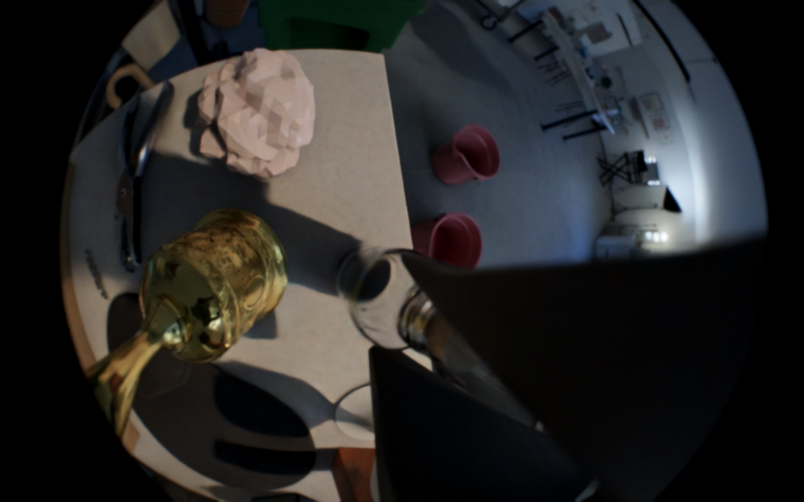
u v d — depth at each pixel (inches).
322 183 4.65
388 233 5.48
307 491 3.73
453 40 52.10
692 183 63.23
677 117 56.68
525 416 26.03
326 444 4.49
